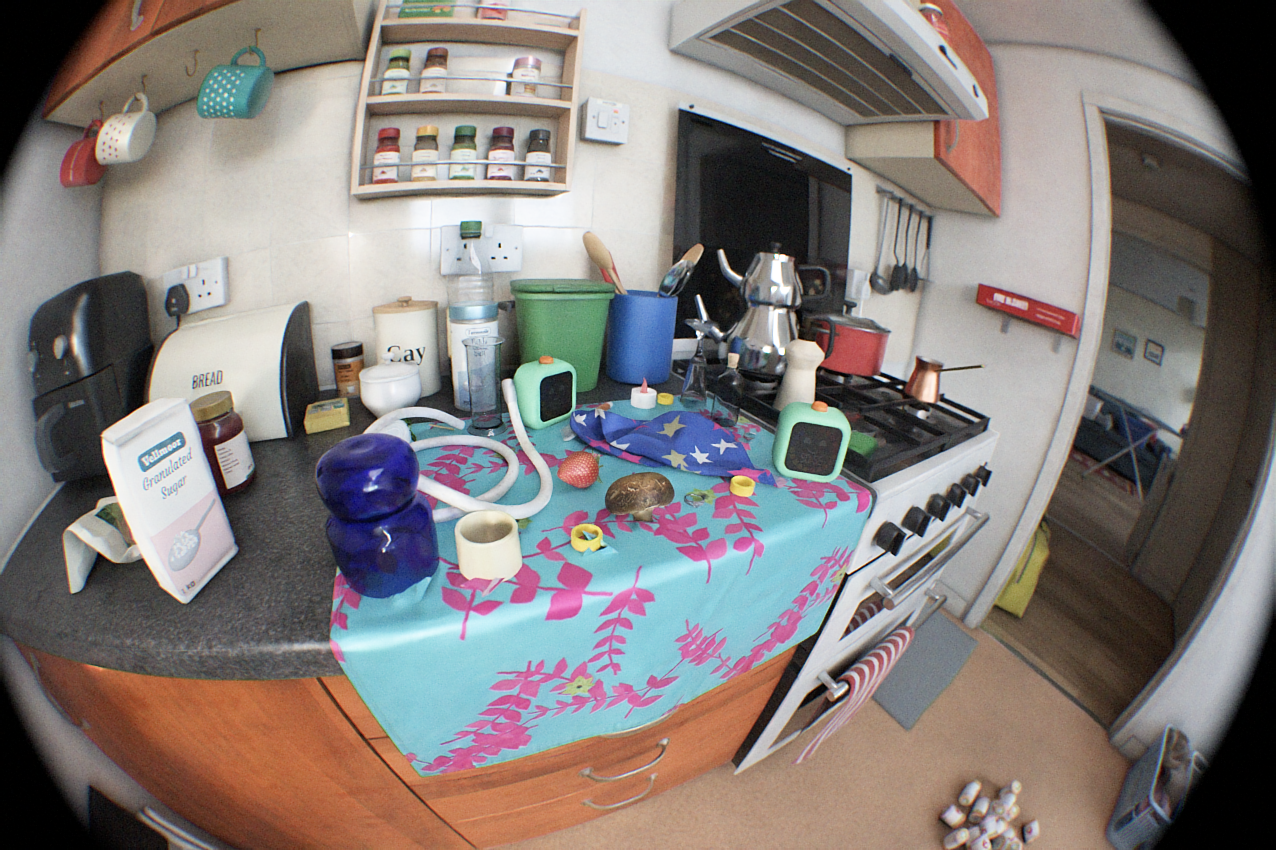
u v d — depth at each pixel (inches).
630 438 19.23
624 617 12.14
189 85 9.19
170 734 6.51
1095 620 39.47
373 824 13.81
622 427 20.65
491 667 10.66
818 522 15.40
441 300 27.32
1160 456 75.36
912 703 37.60
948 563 52.87
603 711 14.07
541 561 12.44
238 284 19.54
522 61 20.56
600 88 25.36
